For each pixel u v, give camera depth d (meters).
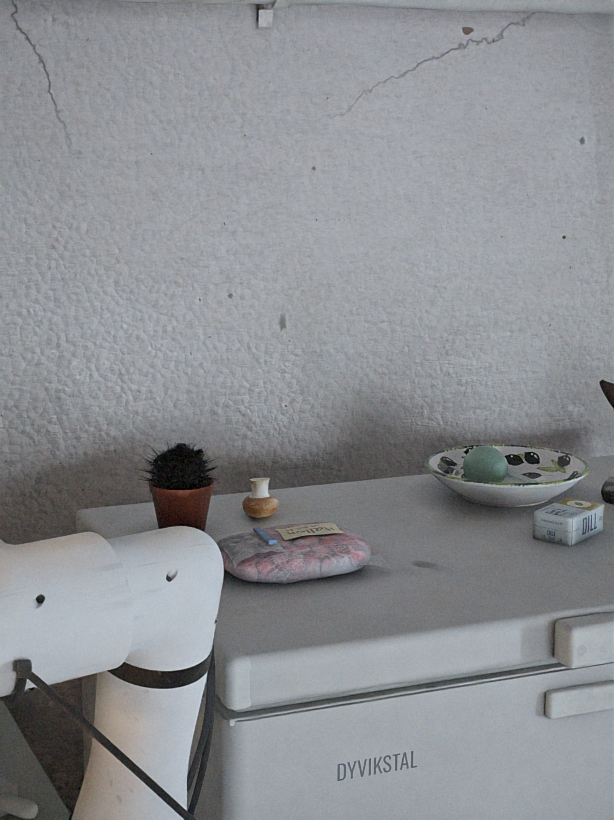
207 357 2.510
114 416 2.472
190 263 2.470
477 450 2.257
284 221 2.514
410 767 1.747
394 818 1.752
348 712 1.703
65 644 1.357
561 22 2.635
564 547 2.025
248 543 1.908
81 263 2.404
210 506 2.202
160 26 2.380
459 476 2.306
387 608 1.795
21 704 2.509
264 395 2.562
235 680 1.640
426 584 1.879
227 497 2.248
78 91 2.351
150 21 2.372
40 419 2.428
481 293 2.675
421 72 2.557
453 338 2.673
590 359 2.783
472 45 2.581
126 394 2.472
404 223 2.597
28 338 2.396
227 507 2.197
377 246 2.586
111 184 2.397
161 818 1.542
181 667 1.467
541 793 1.822
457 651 1.737
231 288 2.503
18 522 2.446
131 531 2.083
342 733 1.705
